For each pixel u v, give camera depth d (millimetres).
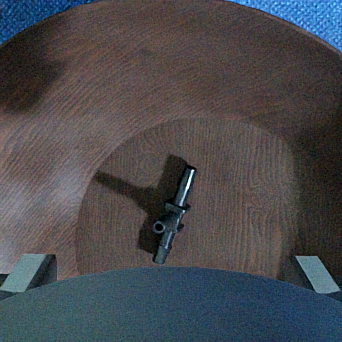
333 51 255
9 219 323
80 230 336
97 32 280
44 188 325
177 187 319
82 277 83
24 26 326
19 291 177
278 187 318
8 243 325
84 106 310
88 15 270
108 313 70
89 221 335
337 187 311
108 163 328
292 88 290
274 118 308
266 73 289
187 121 319
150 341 63
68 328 68
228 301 74
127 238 333
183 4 263
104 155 327
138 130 323
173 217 314
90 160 327
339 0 305
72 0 321
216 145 319
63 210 332
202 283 79
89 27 277
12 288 179
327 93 281
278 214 320
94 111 312
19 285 181
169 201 320
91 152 325
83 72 297
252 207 321
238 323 69
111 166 328
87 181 331
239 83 299
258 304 75
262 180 318
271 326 69
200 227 327
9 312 78
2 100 294
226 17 266
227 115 315
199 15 269
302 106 295
